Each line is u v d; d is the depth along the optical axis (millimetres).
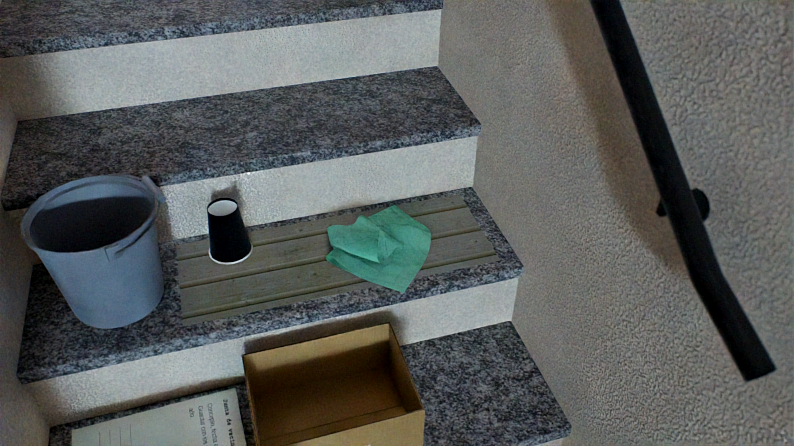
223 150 1389
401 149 1483
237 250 1383
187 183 1376
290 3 1523
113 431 1253
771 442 799
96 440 1238
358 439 1181
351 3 1528
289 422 1310
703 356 892
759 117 727
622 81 832
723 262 822
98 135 1426
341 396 1357
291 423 1308
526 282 1408
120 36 1404
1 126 1355
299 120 1483
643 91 815
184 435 1249
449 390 1377
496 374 1409
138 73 1483
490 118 1434
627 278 1035
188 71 1513
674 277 921
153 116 1488
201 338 1249
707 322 872
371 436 1187
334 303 1311
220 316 1280
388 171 1509
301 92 1579
